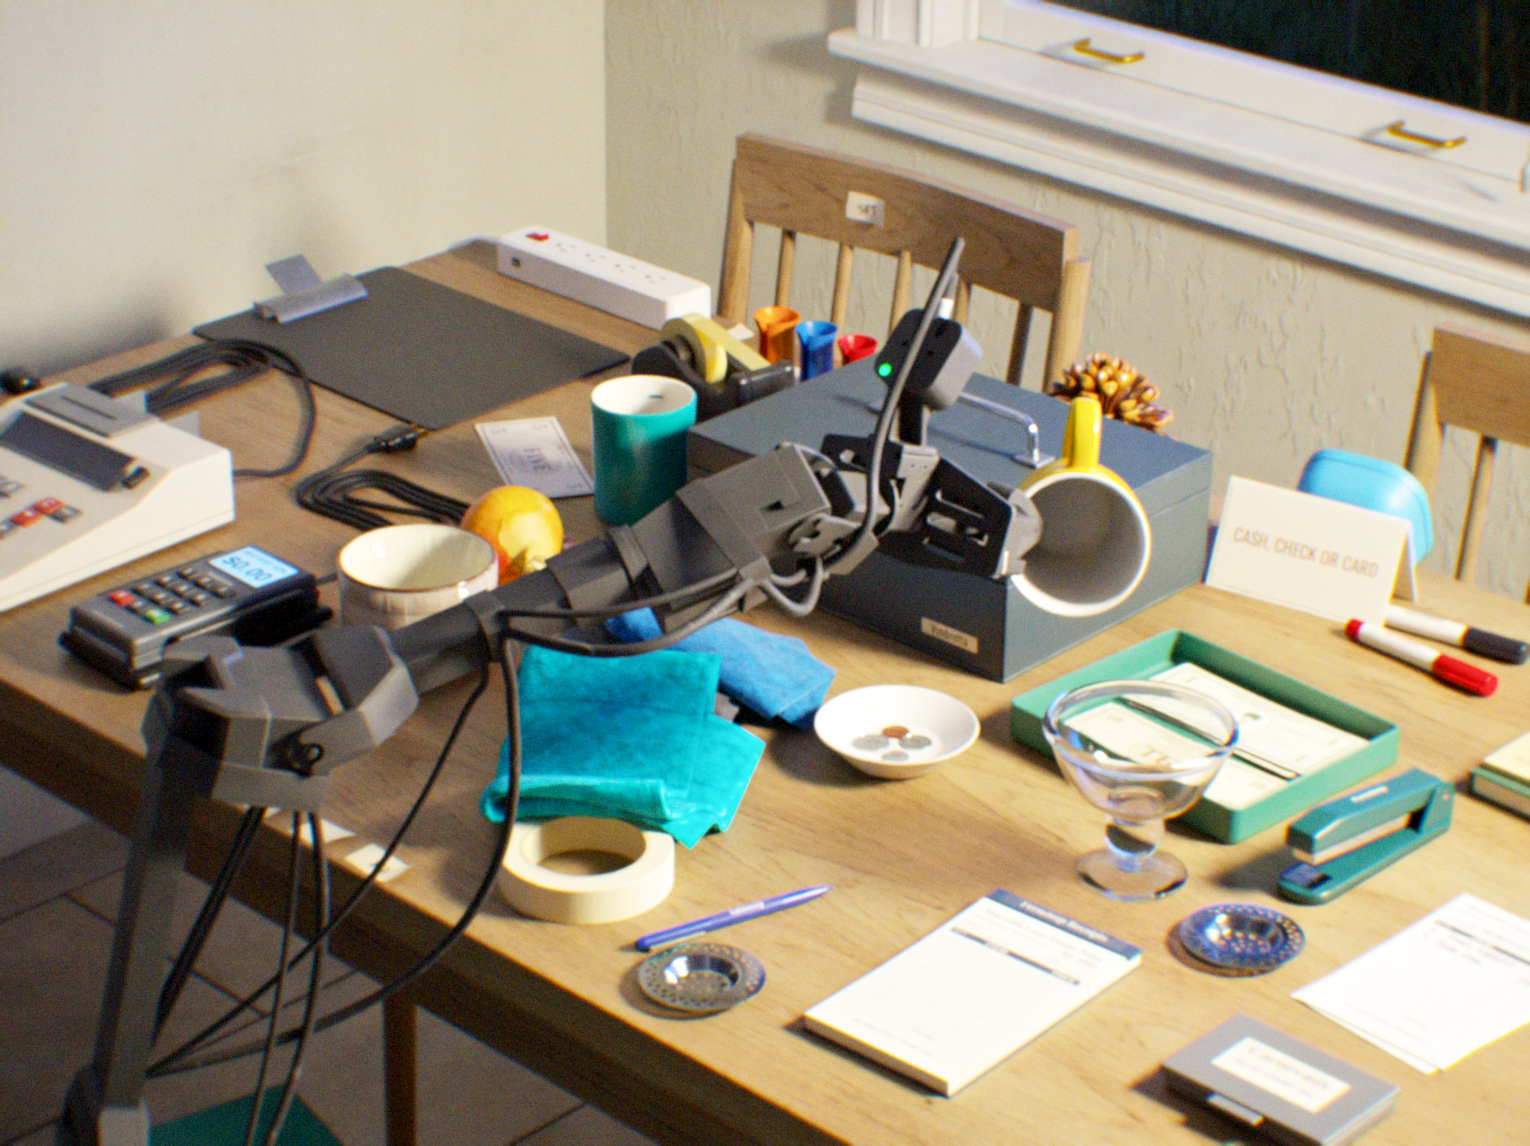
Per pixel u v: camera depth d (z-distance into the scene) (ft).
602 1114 10.510
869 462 6.302
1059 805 7.256
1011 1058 6.375
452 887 6.917
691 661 7.432
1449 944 6.753
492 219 12.757
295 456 8.897
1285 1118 6.113
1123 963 6.628
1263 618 8.091
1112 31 11.443
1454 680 7.755
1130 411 8.544
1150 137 11.019
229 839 7.259
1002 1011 6.466
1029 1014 6.457
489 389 9.301
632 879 6.798
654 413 8.618
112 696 7.658
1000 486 6.531
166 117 11.493
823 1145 6.169
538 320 9.777
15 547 8.123
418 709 7.619
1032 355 11.865
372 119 12.172
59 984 11.146
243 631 7.808
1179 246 11.263
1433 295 10.616
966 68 11.517
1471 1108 6.244
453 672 6.079
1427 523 8.178
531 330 9.705
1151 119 11.031
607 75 12.952
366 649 6.083
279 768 5.945
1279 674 7.627
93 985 11.143
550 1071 6.924
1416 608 8.150
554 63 12.752
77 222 11.350
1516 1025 6.497
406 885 6.922
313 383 9.349
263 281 12.023
